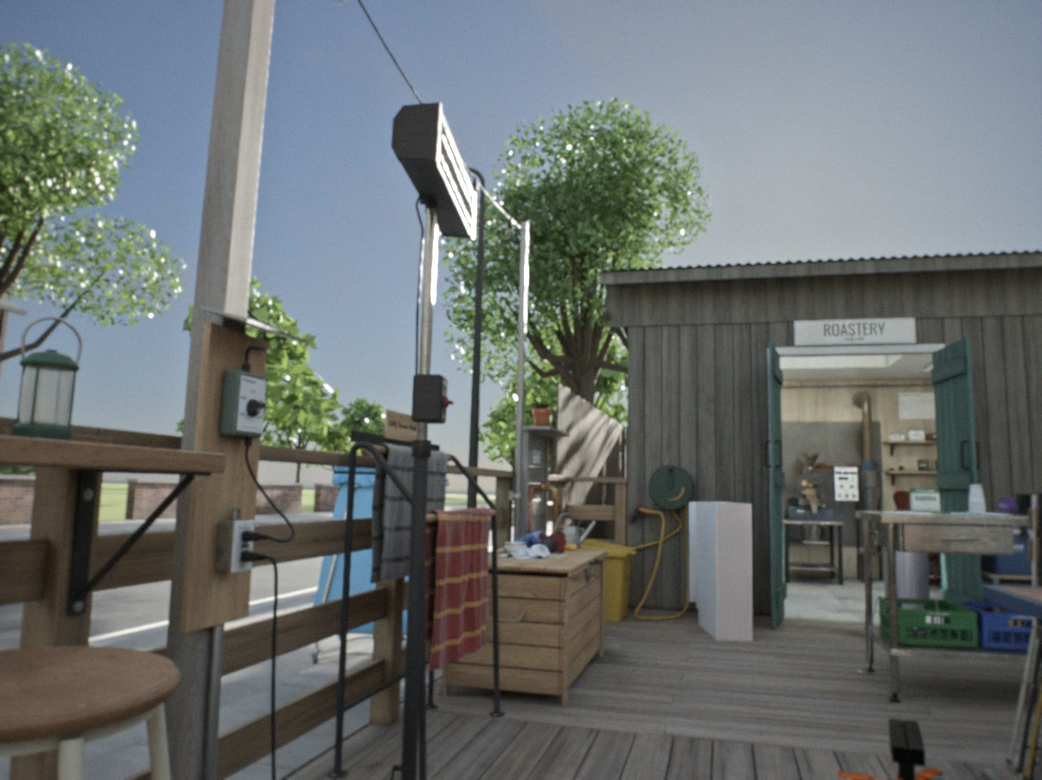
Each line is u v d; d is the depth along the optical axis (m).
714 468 5.884
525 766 2.488
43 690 0.764
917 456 8.322
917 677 3.793
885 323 5.693
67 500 1.452
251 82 1.815
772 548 5.148
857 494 7.864
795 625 5.273
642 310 6.193
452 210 2.297
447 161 2.068
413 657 2.048
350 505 2.473
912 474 8.310
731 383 5.940
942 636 3.576
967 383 4.983
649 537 5.938
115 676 0.831
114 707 0.743
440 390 2.122
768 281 5.965
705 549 5.084
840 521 7.857
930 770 2.235
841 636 4.882
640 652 4.311
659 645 4.518
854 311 5.767
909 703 3.307
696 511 5.393
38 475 1.475
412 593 2.072
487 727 2.891
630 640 4.654
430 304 2.191
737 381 5.930
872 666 4.030
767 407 5.845
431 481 2.979
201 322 1.723
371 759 2.512
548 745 2.704
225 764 1.955
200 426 1.609
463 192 2.319
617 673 3.801
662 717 3.068
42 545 1.430
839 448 8.541
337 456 2.465
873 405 8.514
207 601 1.615
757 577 5.692
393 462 2.654
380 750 2.601
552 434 5.094
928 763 2.554
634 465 6.046
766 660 4.153
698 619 5.243
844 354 5.771
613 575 5.289
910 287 5.686
